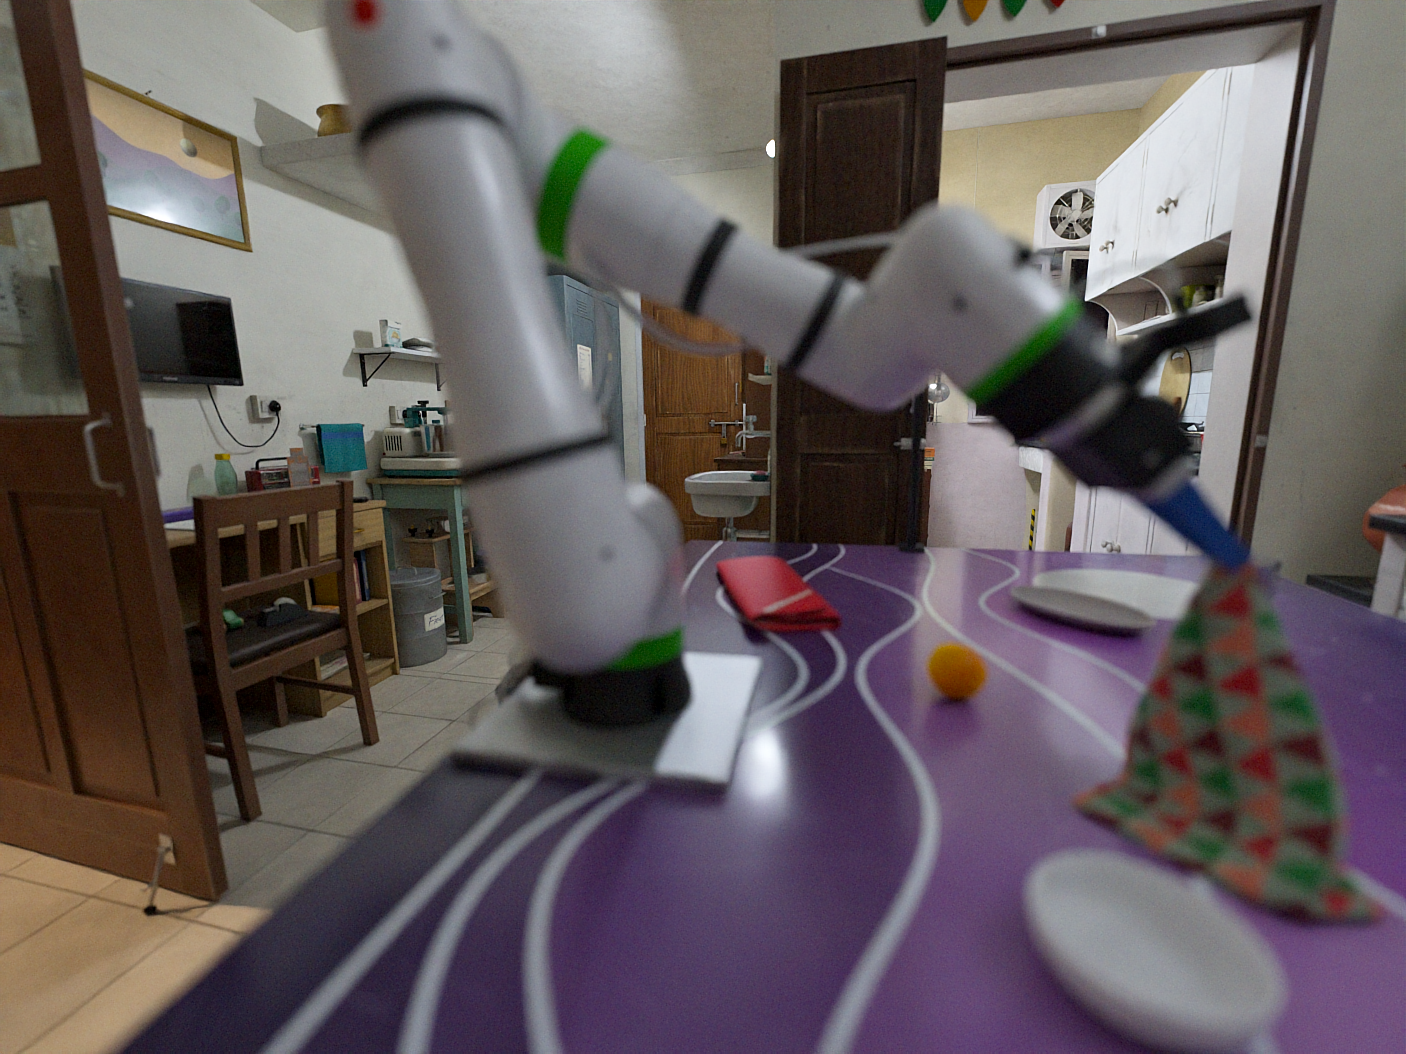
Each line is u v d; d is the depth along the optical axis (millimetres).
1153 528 2259
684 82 3336
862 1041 331
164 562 1228
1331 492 1707
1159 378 3334
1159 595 1124
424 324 3226
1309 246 1621
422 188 400
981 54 1711
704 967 376
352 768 1877
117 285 1135
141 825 1373
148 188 1950
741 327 605
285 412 2453
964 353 466
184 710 1275
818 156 1744
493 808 533
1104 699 720
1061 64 1739
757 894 433
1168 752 516
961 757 603
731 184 4324
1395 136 1540
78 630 1321
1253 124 1746
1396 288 1593
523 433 421
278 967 380
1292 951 382
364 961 384
